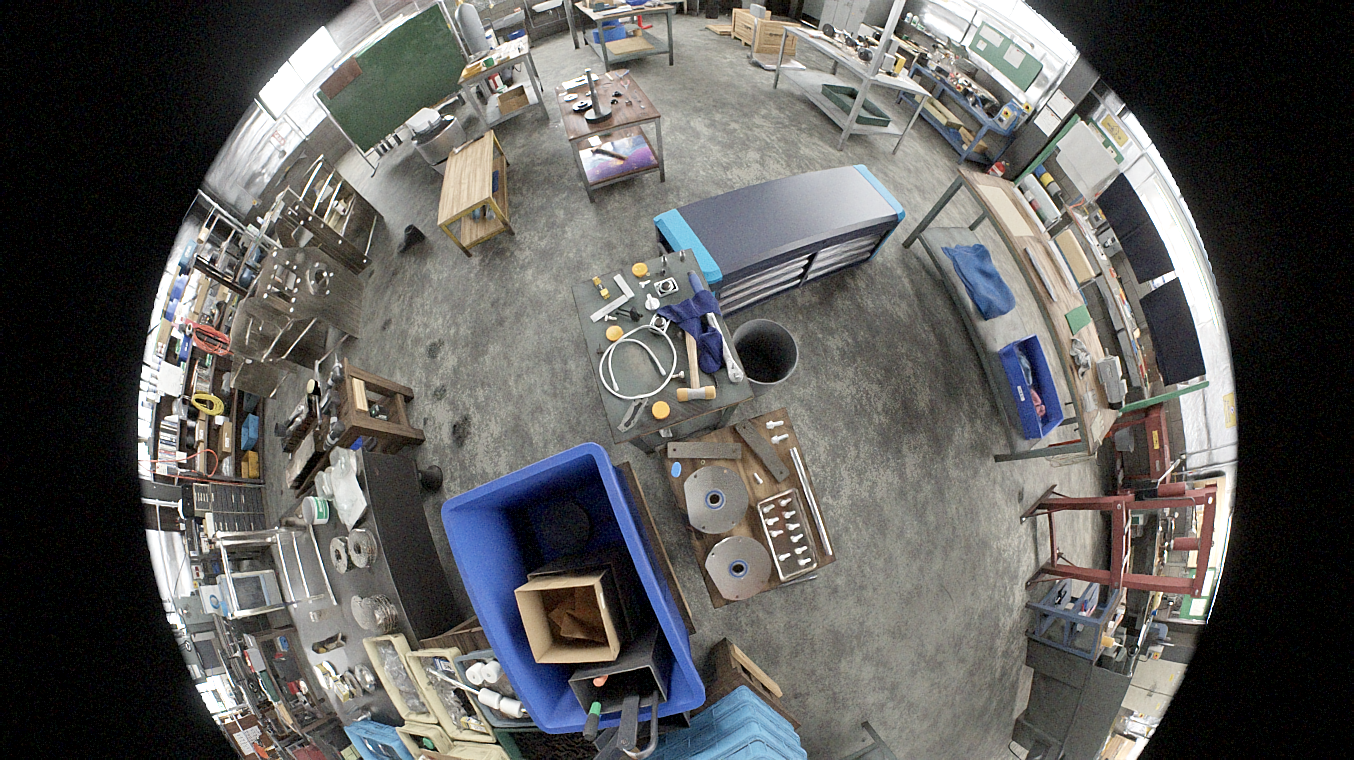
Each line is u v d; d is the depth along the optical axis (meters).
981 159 1.874
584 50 2.330
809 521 1.008
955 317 1.782
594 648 0.927
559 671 1.039
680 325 1.026
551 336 1.760
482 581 0.901
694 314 1.015
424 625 1.062
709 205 1.320
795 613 1.576
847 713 1.481
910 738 1.423
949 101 1.851
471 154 1.523
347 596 0.974
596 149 1.759
